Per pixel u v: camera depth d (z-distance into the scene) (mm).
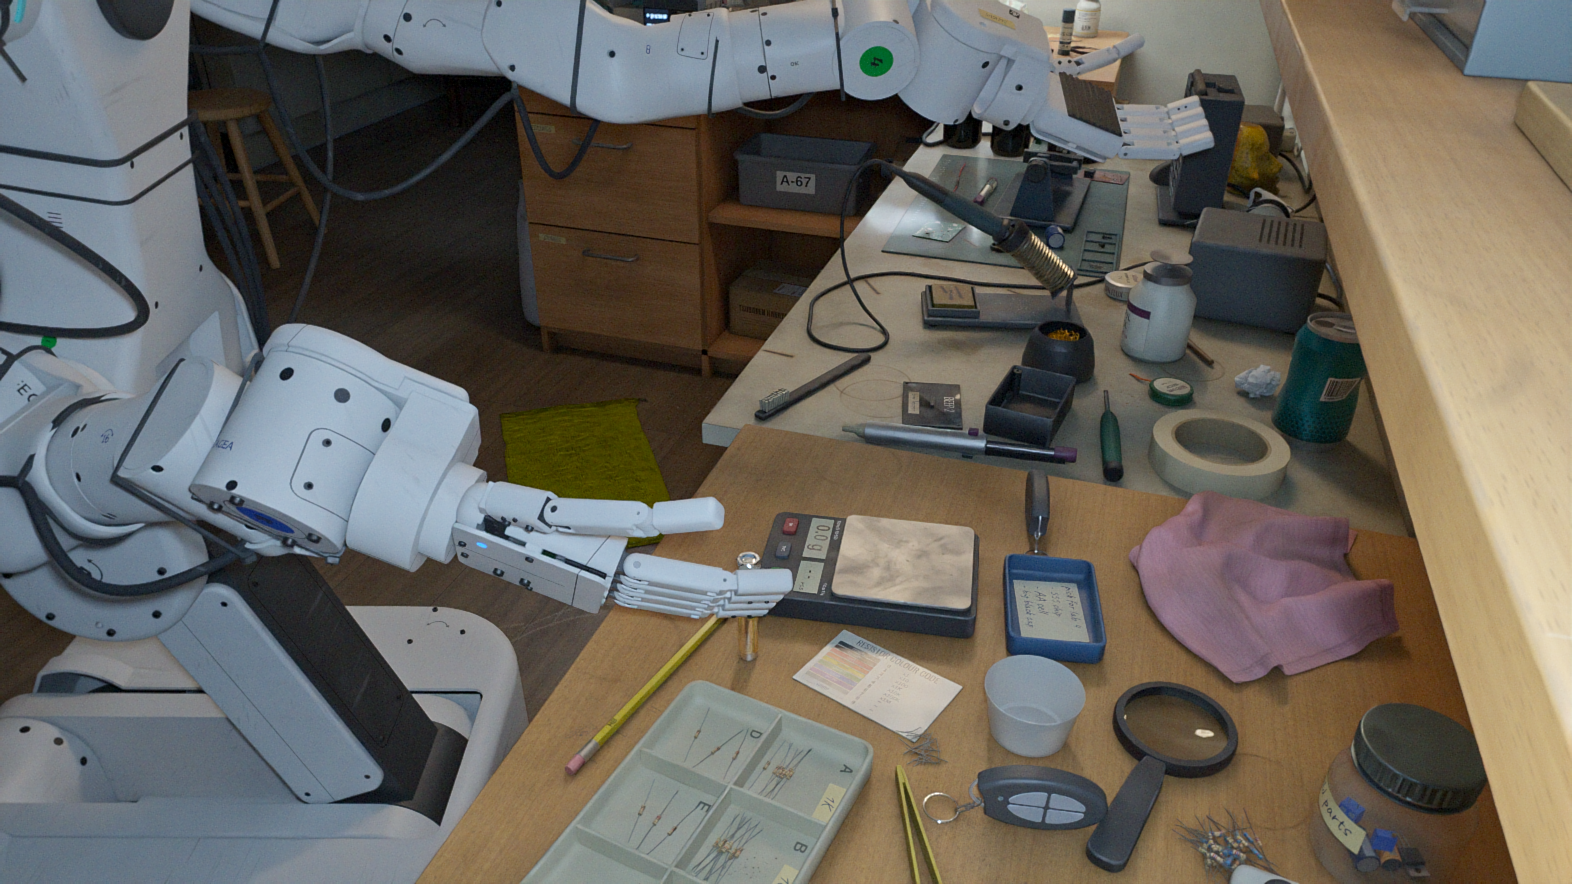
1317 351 929
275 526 558
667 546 809
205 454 570
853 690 681
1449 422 166
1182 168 1434
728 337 2699
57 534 689
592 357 2775
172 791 1238
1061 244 1390
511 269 3270
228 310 950
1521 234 236
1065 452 931
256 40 3891
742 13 948
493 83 5294
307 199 3432
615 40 913
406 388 559
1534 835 115
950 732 653
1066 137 1005
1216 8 2409
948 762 633
